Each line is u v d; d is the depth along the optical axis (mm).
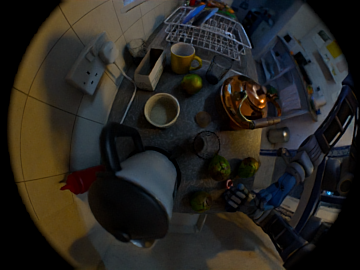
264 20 968
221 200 303
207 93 349
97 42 114
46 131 68
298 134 907
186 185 299
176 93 336
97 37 109
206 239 455
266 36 1032
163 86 335
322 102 398
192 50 278
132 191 85
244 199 209
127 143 296
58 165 98
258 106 232
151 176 128
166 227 83
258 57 1530
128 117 308
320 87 404
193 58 275
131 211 78
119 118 303
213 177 265
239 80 259
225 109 279
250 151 340
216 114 342
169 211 104
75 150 162
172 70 342
